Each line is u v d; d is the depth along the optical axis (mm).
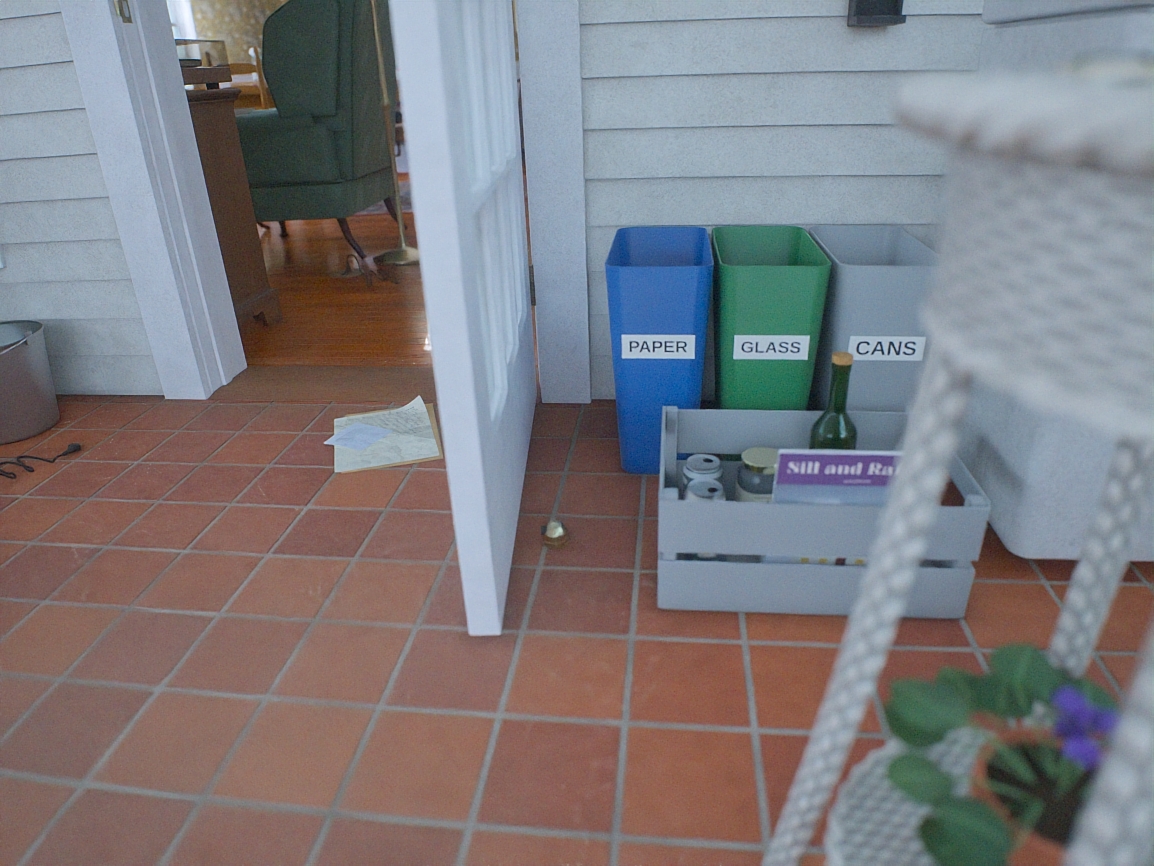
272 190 3155
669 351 1357
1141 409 266
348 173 3182
